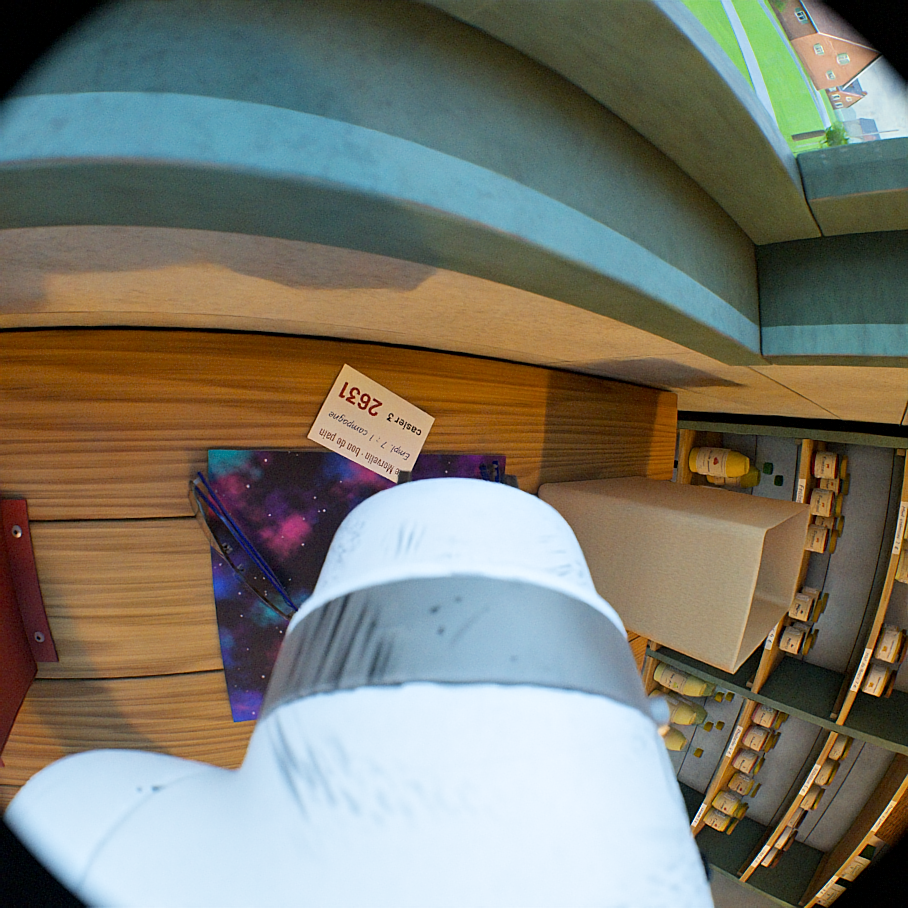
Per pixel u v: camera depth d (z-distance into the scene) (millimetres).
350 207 95
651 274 152
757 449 1278
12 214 57
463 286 201
